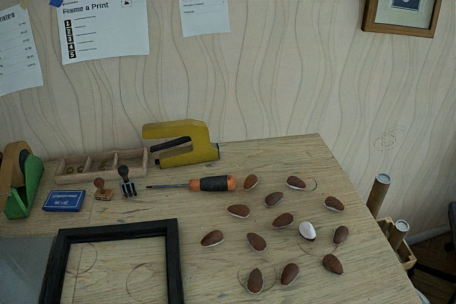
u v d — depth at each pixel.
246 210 0.581
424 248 1.340
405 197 1.127
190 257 0.516
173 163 0.716
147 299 0.443
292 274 0.460
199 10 0.605
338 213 0.596
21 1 0.502
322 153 0.767
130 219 0.587
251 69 0.709
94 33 0.588
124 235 0.544
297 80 0.745
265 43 0.675
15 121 0.665
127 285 0.463
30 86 0.617
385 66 0.756
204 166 0.728
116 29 0.595
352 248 0.522
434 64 0.774
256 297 0.451
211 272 0.491
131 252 0.520
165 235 0.548
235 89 0.733
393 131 0.901
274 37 0.670
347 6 0.645
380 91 0.803
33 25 0.543
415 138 0.938
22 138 0.698
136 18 0.590
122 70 0.654
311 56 0.711
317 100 0.788
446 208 1.272
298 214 0.598
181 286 0.447
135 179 0.689
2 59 0.562
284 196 0.642
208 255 0.520
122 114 0.719
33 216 0.578
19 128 0.679
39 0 0.514
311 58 0.714
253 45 0.674
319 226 0.570
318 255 0.514
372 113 0.844
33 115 0.668
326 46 0.701
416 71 0.780
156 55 0.649
